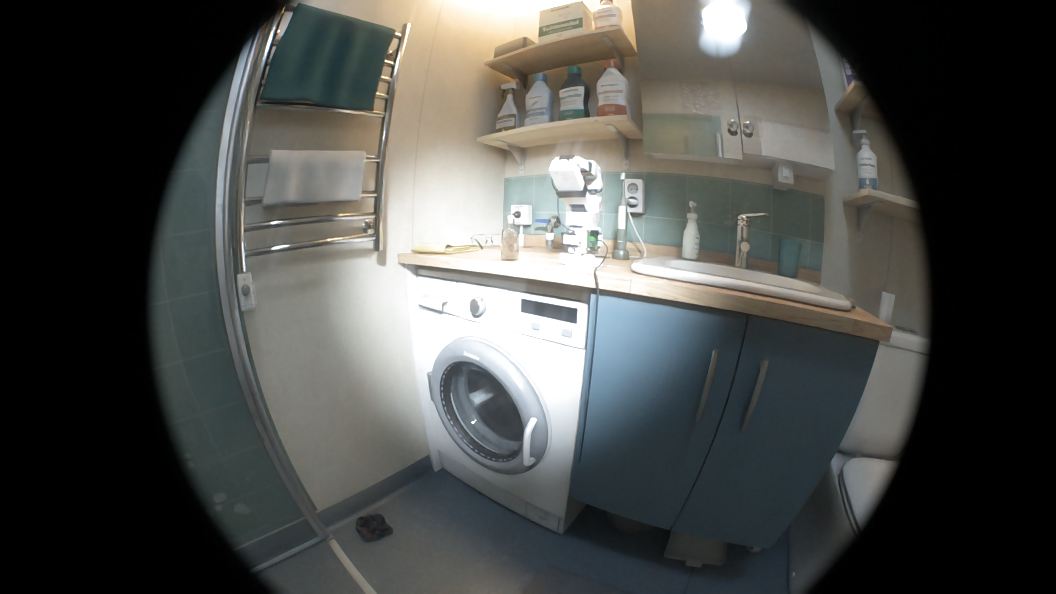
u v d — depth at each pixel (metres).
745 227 0.687
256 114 0.397
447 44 0.810
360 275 0.807
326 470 0.722
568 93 0.876
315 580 0.464
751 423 0.446
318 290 0.694
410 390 1.025
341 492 0.764
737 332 0.447
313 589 0.429
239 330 0.460
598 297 0.548
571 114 0.891
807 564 0.395
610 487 0.648
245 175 0.390
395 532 0.777
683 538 0.771
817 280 0.659
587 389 0.636
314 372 0.702
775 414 0.416
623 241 0.826
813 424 0.366
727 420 0.474
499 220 1.284
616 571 0.682
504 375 0.762
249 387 0.484
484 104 1.058
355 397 0.830
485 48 0.960
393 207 0.858
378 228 0.747
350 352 0.807
